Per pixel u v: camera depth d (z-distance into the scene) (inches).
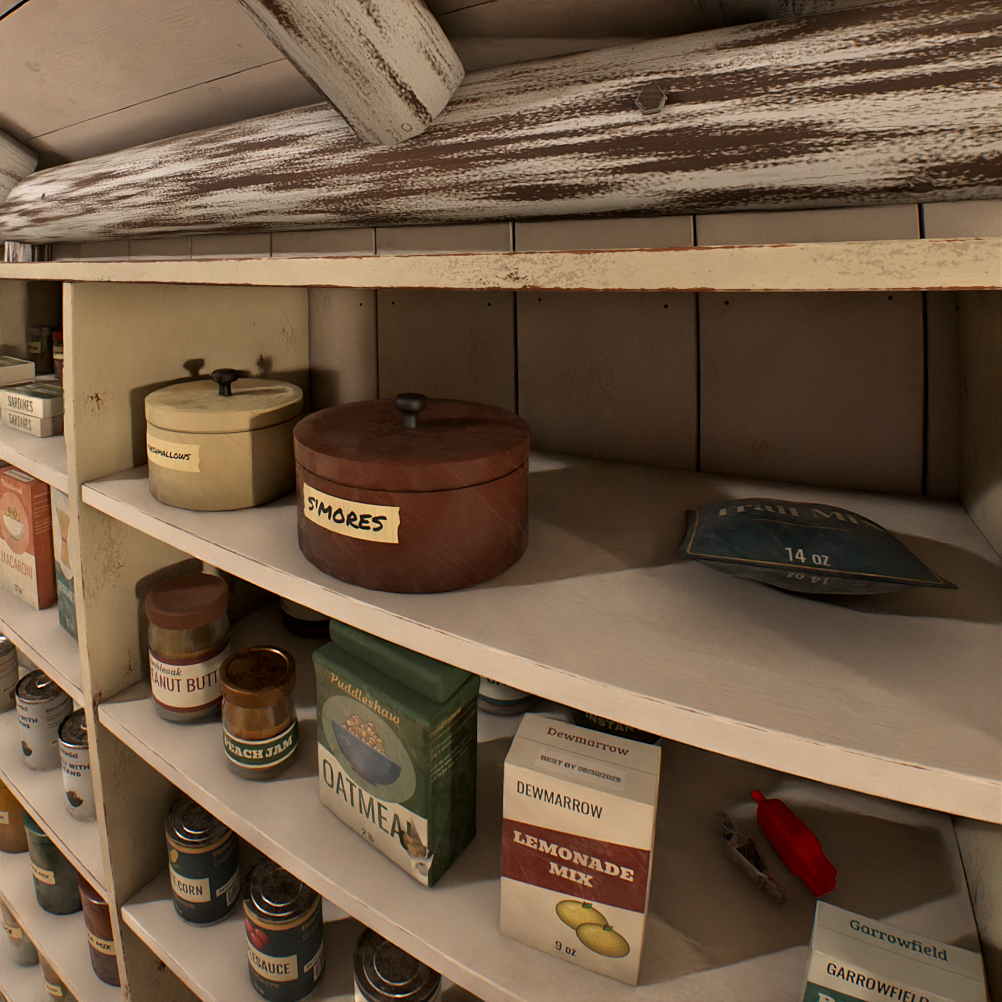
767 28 17.17
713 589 13.34
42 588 27.44
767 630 11.47
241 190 29.24
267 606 28.53
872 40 15.01
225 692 18.05
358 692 15.46
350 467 14.62
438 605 13.53
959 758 7.34
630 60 19.39
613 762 12.35
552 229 25.45
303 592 14.82
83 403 21.81
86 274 20.84
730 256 9.40
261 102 33.50
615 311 23.76
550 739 13.28
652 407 22.71
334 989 17.33
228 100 34.12
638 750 12.64
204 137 32.06
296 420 21.54
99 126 40.99
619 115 18.95
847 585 10.69
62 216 39.91
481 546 14.48
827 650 10.53
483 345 27.09
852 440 18.66
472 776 15.26
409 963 15.54
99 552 21.76
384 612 13.36
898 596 11.96
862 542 11.14
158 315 24.92
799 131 16.21
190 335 26.26
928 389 17.46
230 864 20.59
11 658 32.17
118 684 21.73
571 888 11.61
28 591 27.60
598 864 11.38
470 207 23.45
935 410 17.26
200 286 26.89
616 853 11.23
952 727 7.97
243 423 19.58
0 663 31.48
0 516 29.04
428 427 17.51
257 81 31.78
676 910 12.43
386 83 21.28
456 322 27.93
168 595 21.65
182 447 19.36
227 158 29.77
